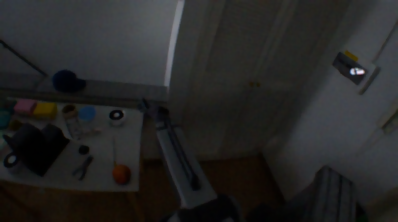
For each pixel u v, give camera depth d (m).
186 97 1.099
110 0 1.319
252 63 1.095
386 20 0.821
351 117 1.034
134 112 0.937
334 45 1.187
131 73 1.898
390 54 0.812
